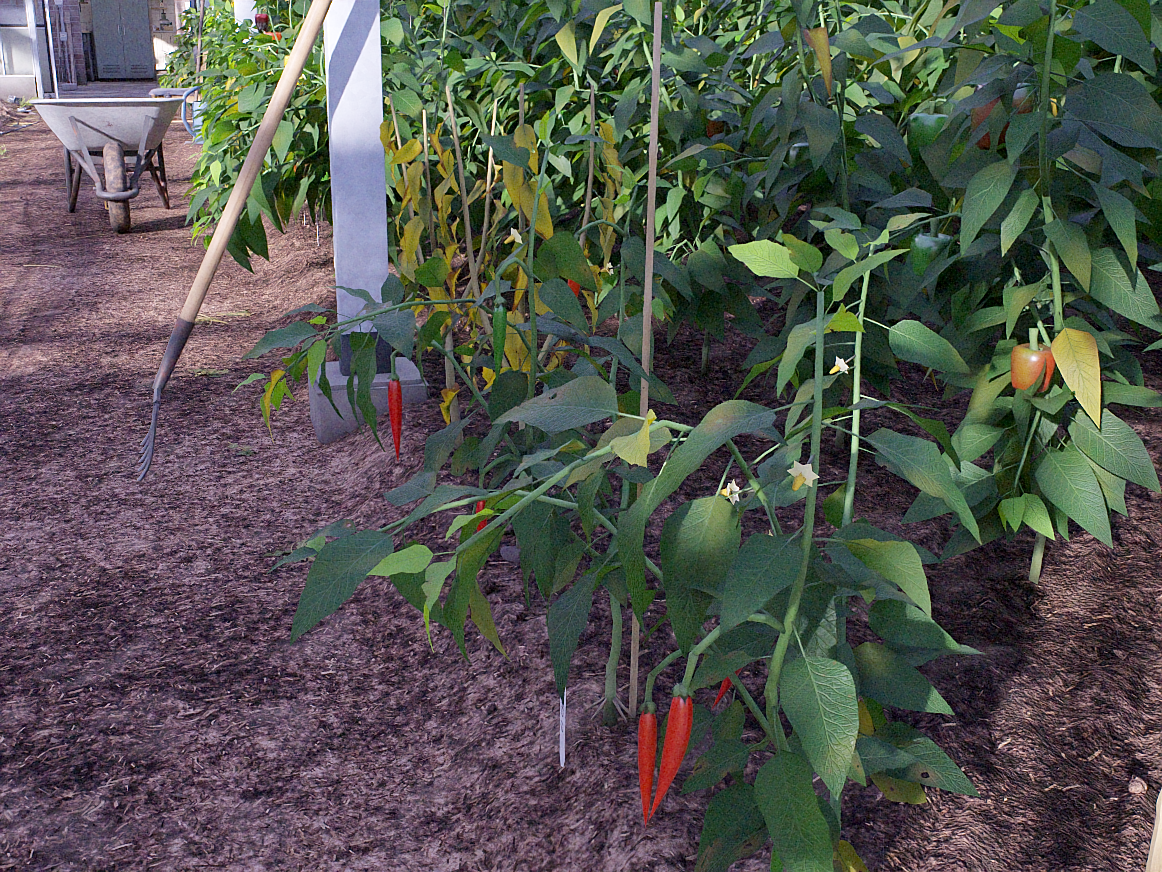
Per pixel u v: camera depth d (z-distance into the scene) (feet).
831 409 2.326
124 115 16.652
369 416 3.507
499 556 5.921
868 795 4.124
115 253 15.307
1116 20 4.021
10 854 4.142
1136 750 4.481
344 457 7.985
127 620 5.817
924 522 6.407
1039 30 4.372
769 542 1.959
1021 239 5.014
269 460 8.013
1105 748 4.472
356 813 4.408
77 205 19.500
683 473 1.897
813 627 2.324
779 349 6.692
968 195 4.429
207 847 4.206
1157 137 4.154
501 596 5.624
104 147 16.525
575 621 2.441
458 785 4.548
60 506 7.167
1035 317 5.233
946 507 4.898
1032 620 5.503
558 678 2.415
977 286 5.248
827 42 5.891
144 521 7.004
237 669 5.382
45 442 8.288
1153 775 4.303
